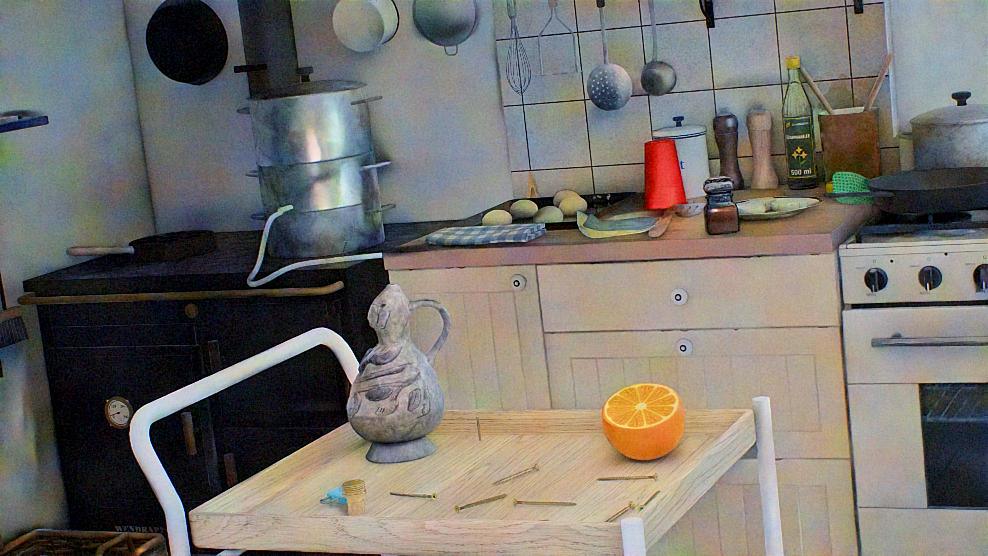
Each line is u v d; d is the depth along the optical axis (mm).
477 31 4100
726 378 3327
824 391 3255
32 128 4145
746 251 3250
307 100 3786
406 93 4204
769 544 2250
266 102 3811
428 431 2281
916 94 3652
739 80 3865
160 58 4373
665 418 2116
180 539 2033
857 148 3648
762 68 3840
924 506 3210
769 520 2243
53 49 4223
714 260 3290
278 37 4129
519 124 4095
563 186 4081
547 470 2164
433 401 2273
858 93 3767
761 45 3830
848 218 3317
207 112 4437
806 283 3228
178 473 3920
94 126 4355
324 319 3690
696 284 3313
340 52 4253
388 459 2276
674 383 3371
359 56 4235
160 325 3885
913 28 3633
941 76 3626
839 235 3236
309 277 3684
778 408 3297
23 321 4020
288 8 4152
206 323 3836
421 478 2192
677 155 3741
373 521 1946
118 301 3820
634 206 3800
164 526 3991
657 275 3341
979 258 3109
